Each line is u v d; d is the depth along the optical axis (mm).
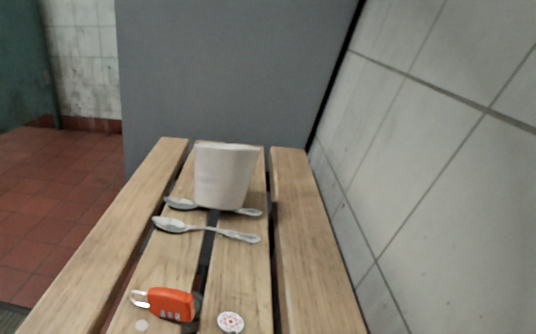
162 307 246
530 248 159
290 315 260
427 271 230
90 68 1790
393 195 295
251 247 334
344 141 449
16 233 1116
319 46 519
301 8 494
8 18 1475
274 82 573
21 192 1373
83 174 1515
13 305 833
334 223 428
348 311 261
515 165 176
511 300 163
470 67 225
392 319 260
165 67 613
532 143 168
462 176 213
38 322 257
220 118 646
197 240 346
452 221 215
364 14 466
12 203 1294
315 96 568
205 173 351
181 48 583
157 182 465
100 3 1559
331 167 484
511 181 176
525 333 153
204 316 260
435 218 232
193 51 580
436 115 254
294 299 273
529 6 186
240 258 319
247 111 621
